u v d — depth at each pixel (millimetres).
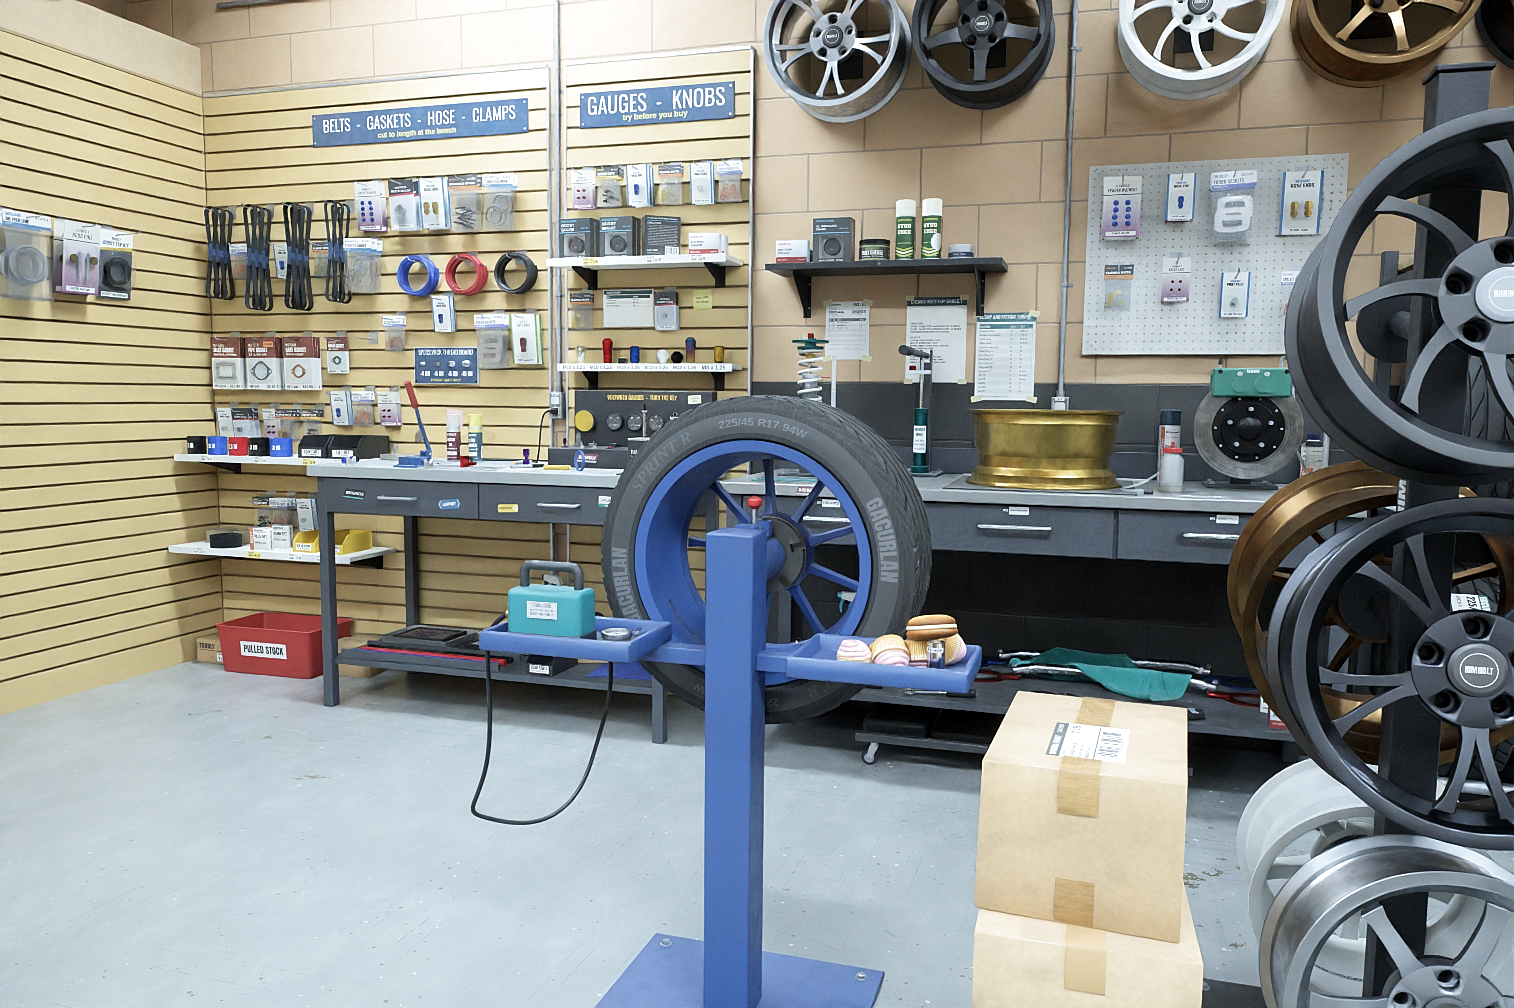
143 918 2401
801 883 2607
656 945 2286
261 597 4791
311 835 2859
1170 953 1310
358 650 4006
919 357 3844
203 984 2136
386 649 4056
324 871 2646
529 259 4213
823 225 3691
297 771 3340
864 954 2278
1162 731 1520
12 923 2372
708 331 4053
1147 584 3687
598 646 1896
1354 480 1998
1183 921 1393
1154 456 3612
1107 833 1350
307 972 2184
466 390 4385
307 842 2815
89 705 4015
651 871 2665
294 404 4650
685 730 3790
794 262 3734
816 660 1780
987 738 3383
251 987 2127
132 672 4415
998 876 1406
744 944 1991
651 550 2129
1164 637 3686
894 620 1974
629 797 3153
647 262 3884
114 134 4235
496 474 3693
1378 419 1408
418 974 2181
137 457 4396
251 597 4807
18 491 3916
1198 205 3507
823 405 2114
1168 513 2992
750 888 1984
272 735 3687
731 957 2002
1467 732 1467
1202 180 3497
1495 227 3290
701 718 3933
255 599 4802
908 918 2438
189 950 2266
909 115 3779
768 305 3994
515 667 3901
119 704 4032
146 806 3047
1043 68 3602
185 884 2568
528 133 4198
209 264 4556
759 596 1965
